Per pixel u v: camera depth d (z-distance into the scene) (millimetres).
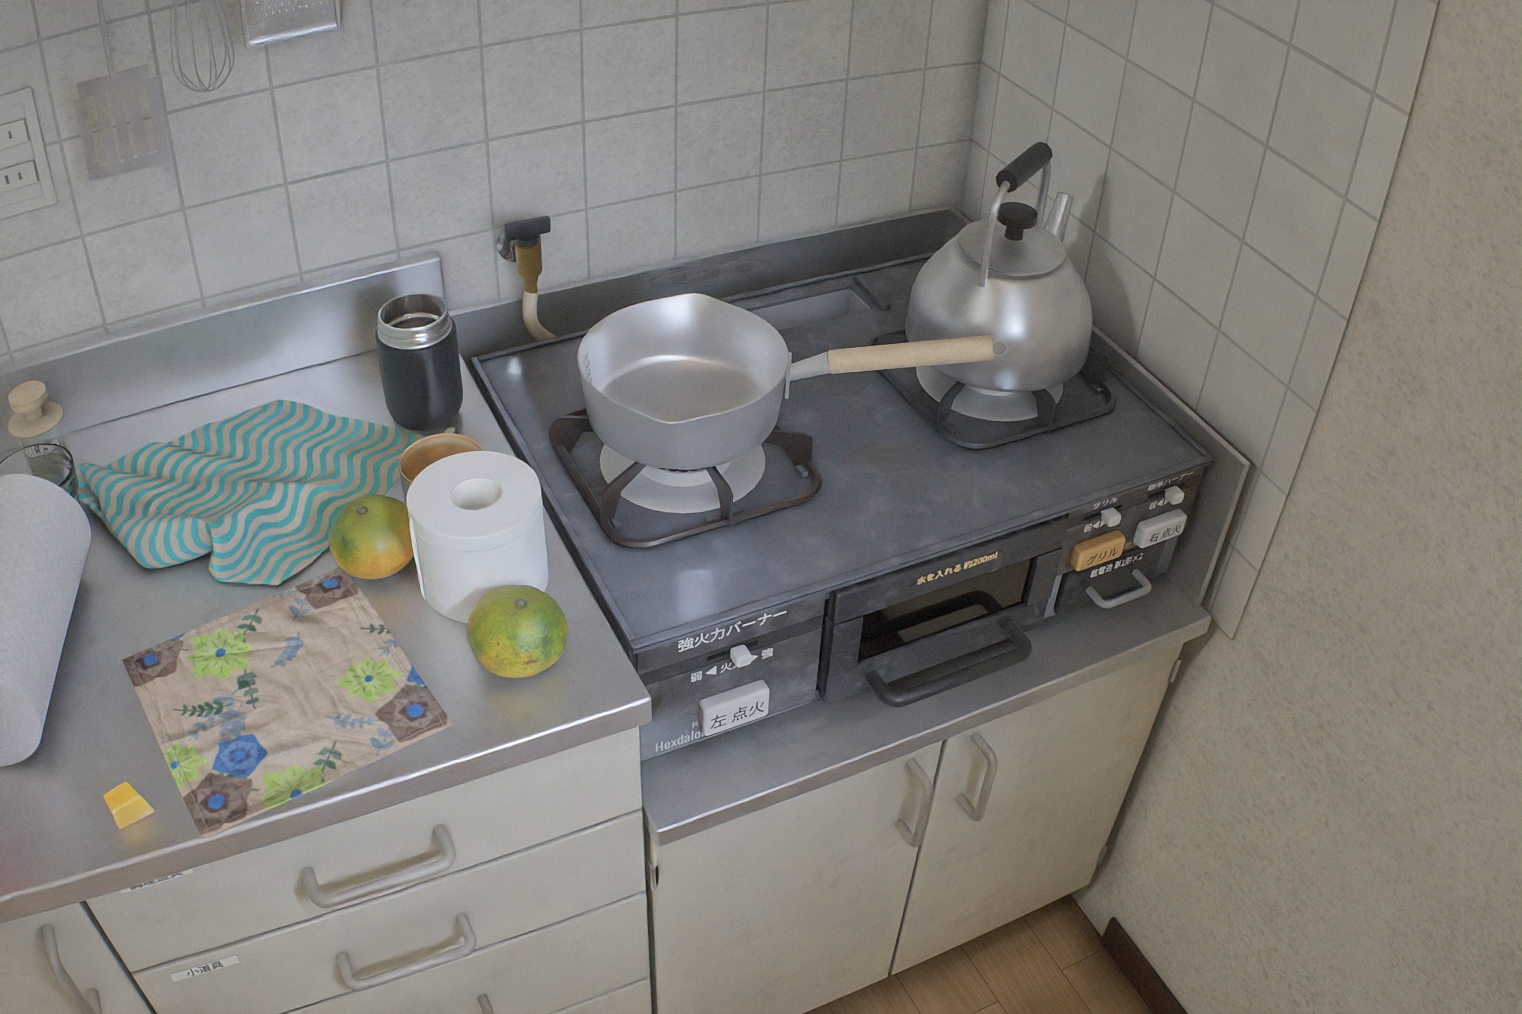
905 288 1560
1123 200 1402
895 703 1257
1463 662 1126
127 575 1150
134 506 1182
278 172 1259
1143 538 1353
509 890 1194
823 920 1507
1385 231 1083
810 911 1478
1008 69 1517
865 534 1234
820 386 1405
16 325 1216
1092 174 1437
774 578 1186
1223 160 1241
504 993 1306
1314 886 1401
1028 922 1889
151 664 1070
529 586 1082
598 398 1180
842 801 1353
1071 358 1327
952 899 1631
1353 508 1217
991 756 1367
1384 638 1219
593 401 1193
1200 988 1662
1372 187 1076
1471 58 933
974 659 1371
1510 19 882
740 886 1372
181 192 1221
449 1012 1285
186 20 1115
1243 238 1250
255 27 1103
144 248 1238
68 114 1113
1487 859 1141
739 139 1485
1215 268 1301
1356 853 1323
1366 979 1344
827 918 1508
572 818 1166
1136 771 1688
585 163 1417
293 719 1035
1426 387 1091
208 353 1329
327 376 1387
